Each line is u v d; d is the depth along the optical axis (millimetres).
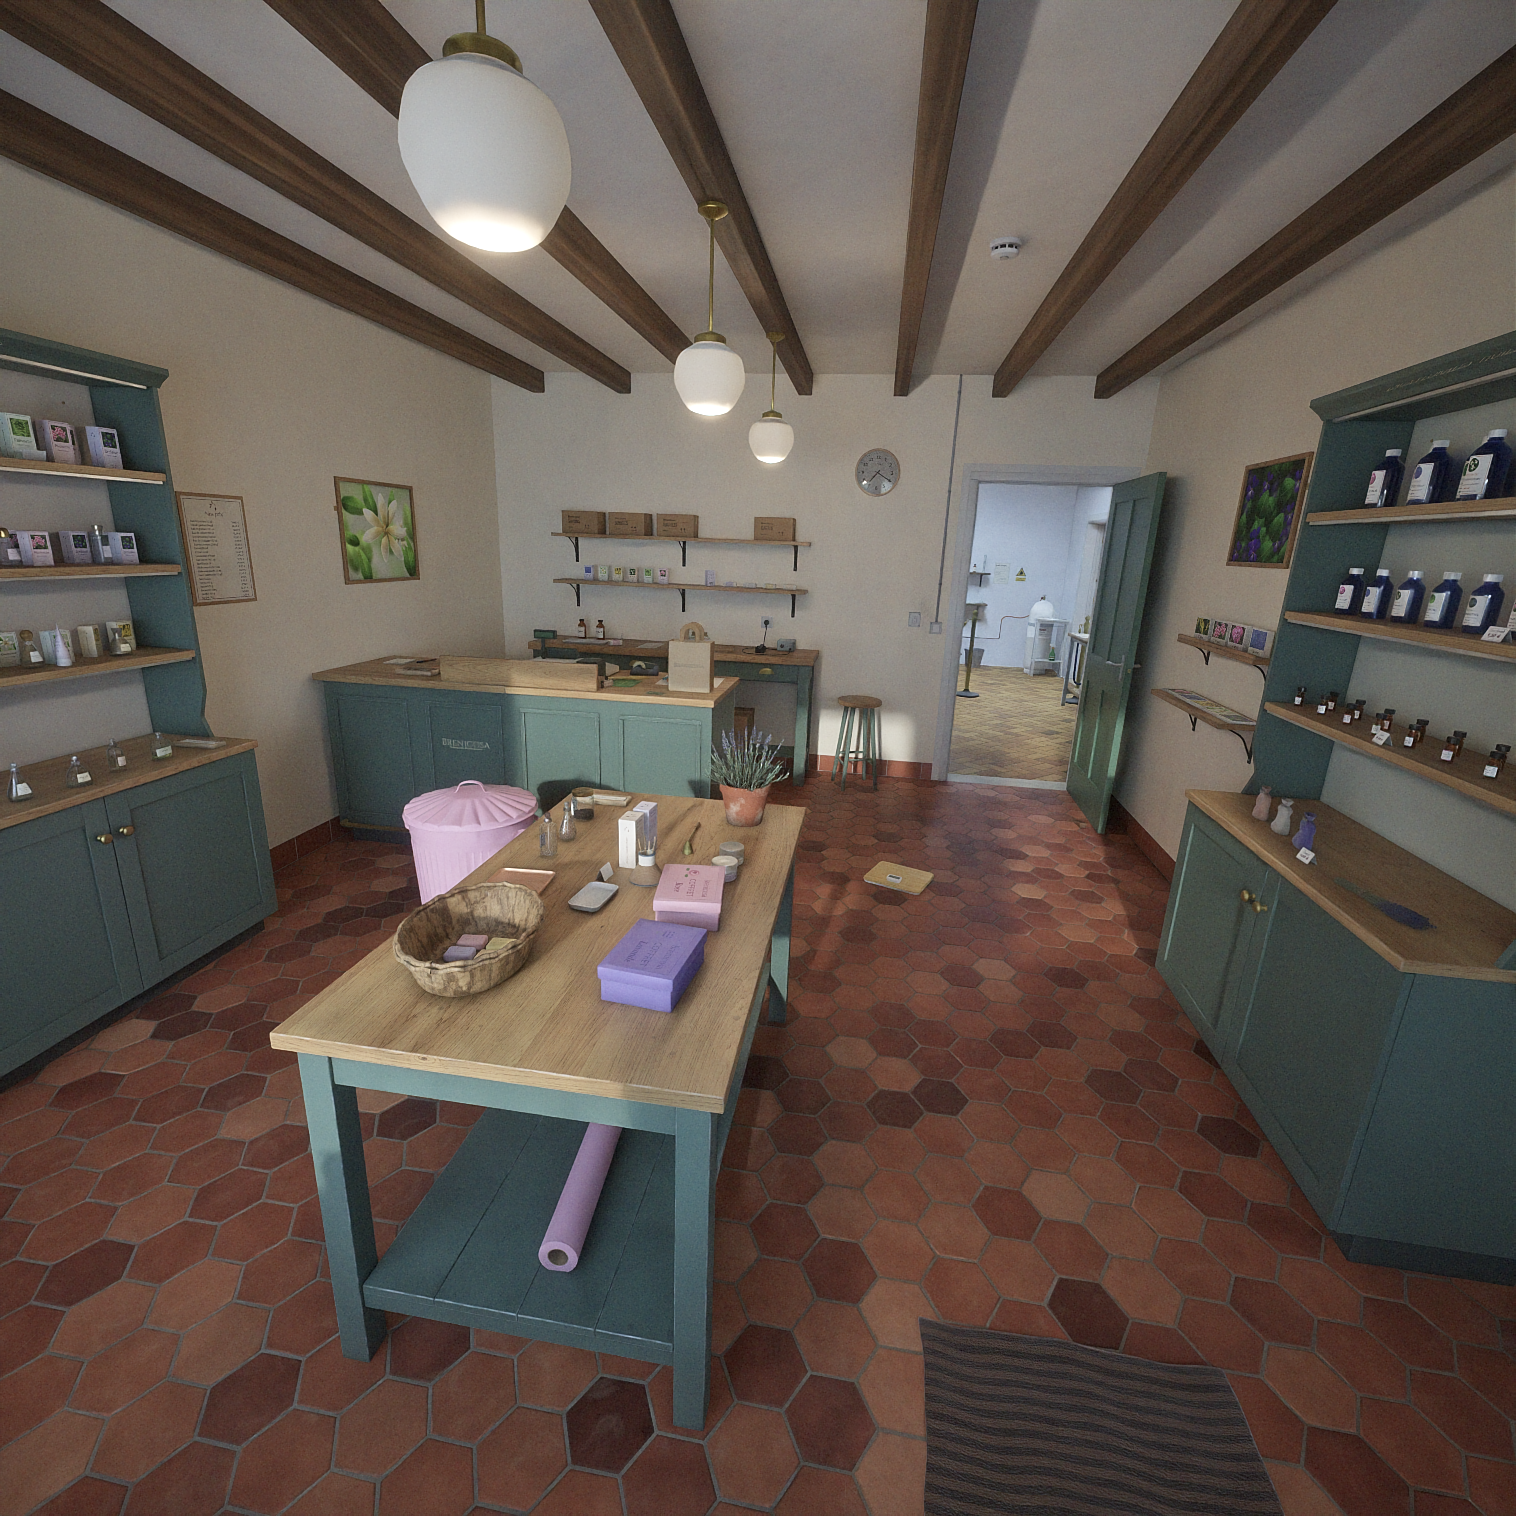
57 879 2251
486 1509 1306
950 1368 1552
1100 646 4889
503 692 3614
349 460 3954
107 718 2779
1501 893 1894
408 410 4406
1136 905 3666
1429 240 2367
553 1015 1379
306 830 3854
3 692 2438
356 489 4015
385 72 1642
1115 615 4601
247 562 3355
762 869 2029
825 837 4370
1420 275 2396
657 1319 1433
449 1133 2118
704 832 2271
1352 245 2646
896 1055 2515
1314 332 2978
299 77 1891
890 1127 2204
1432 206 2338
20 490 2442
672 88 1652
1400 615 2138
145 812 2512
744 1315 1651
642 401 5161
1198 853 2664
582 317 3874
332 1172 1401
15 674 2273
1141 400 4703
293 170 2188
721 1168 2037
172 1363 1515
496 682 3627
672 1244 1587
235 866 2895
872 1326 1637
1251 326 3512
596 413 5229
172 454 2973
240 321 3233
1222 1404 1504
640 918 1593
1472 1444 1460
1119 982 2997
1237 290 2836
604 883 1877
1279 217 2453
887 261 2958
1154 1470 1393
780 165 2239
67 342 2564
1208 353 3970
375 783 3914
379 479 4200
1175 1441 1440
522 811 2839
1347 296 2777
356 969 1499
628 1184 1730
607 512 5397
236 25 1703
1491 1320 1702
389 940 1609
